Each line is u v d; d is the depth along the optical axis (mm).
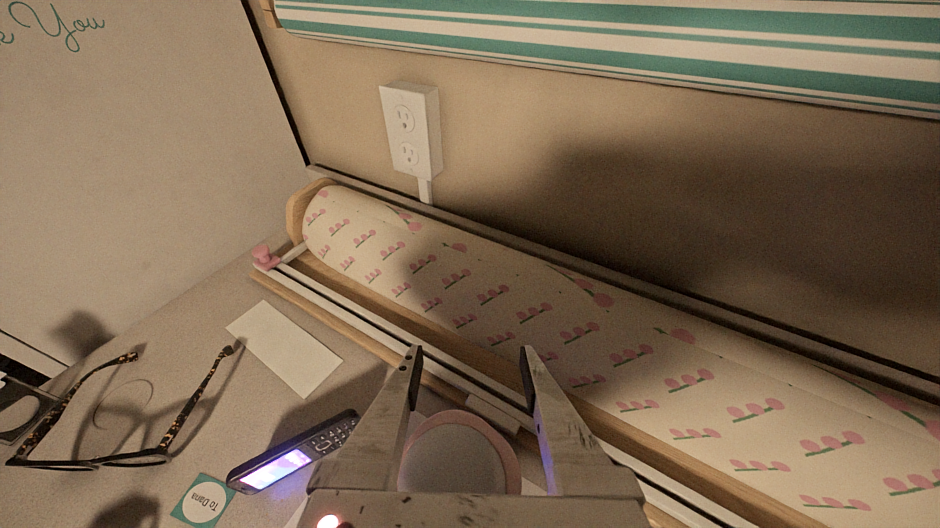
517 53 264
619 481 102
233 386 392
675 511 274
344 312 432
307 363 409
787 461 271
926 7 163
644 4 213
